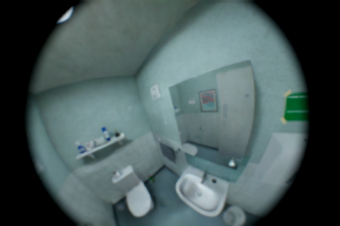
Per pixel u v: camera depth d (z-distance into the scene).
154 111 0.957
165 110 0.760
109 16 0.141
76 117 0.517
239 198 0.298
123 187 0.701
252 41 0.114
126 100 1.002
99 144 0.614
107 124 0.806
